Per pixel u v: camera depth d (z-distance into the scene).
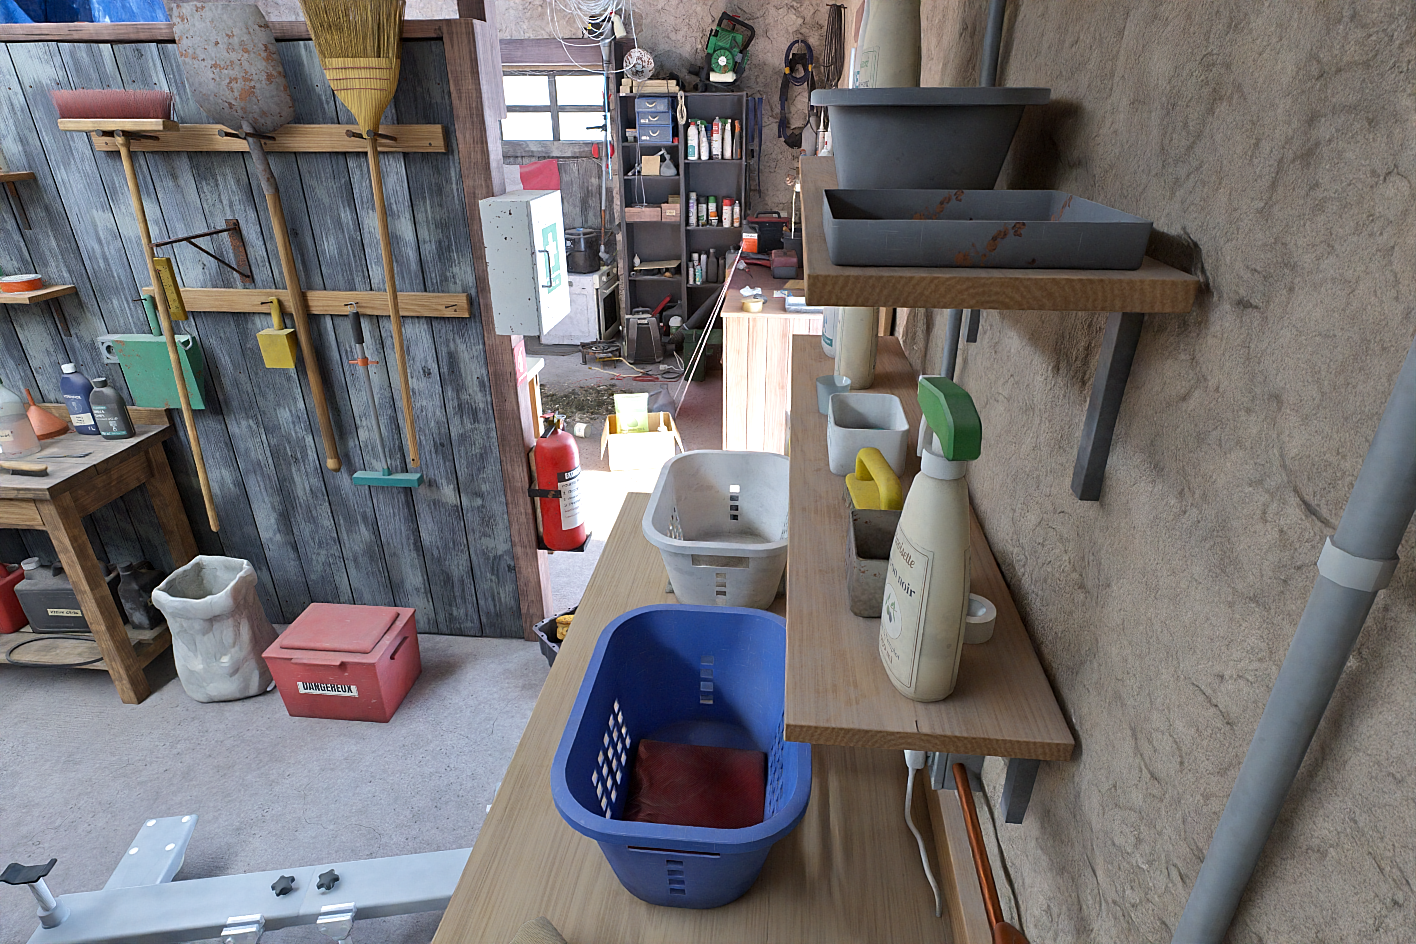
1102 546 0.612
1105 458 0.616
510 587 2.812
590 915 0.976
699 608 1.233
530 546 2.718
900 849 1.061
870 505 0.933
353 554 2.816
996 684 0.697
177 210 2.325
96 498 2.437
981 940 0.875
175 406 2.520
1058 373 0.745
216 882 1.793
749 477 1.792
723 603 1.579
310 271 2.364
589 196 6.519
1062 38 0.747
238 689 2.574
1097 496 0.631
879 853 1.056
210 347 2.512
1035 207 0.661
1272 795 0.363
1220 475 0.454
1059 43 0.755
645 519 1.499
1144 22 0.574
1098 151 0.651
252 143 2.133
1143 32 0.572
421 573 2.823
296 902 1.747
